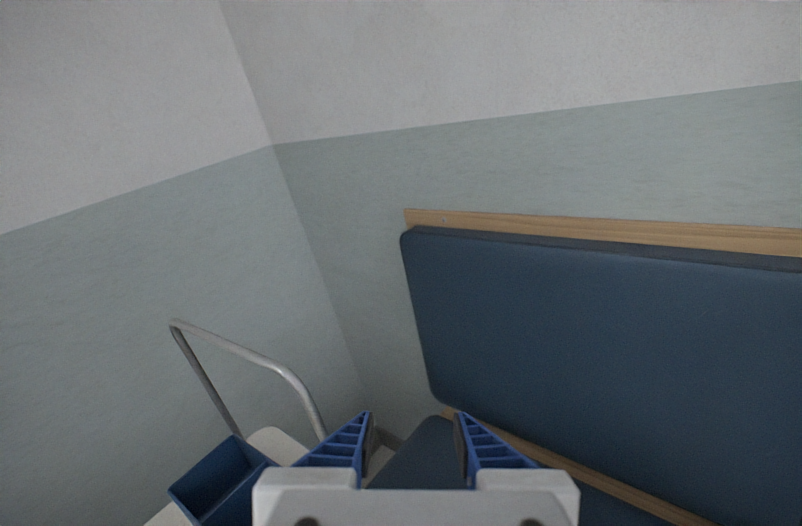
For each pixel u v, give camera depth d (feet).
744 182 1.454
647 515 2.155
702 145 1.479
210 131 2.889
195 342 3.021
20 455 2.362
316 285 3.782
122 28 2.433
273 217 3.353
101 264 2.521
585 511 2.229
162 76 2.622
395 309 3.280
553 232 1.994
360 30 2.178
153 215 2.696
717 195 1.525
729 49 1.311
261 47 2.751
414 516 0.333
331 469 0.419
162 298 2.809
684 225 1.612
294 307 3.634
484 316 2.370
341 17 2.214
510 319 2.252
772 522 1.773
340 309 3.876
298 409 3.831
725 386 1.656
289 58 2.631
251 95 3.073
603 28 1.496
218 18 2.823
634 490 2.426
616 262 1.738
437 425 2.989
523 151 1.929
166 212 2.752
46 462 2.457
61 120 2.287
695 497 1.968
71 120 2.319
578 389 2.153
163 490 3.001
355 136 2.598
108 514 2.750
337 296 3.788
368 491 0.364
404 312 3.220
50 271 2.344
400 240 2.586
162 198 2.722
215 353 3.148
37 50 2.175
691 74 1.401
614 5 1.443
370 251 3.108
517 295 2.149
